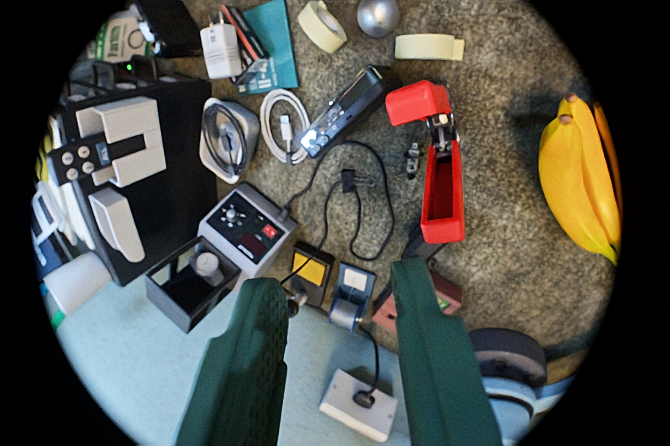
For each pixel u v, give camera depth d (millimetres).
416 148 298
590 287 285
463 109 269
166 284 420
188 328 367
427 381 53
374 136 328
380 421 386
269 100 355
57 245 480
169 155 380
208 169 469
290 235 459
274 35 312
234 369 65
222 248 421
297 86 333
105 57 335
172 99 345
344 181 362
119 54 353
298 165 402
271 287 92
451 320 62
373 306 480
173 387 397
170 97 341
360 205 387
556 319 328
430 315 65
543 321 340
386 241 392
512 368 346
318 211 428
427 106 110
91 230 314
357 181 370
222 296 455
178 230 459
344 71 305
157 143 321
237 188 441
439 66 259
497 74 239
